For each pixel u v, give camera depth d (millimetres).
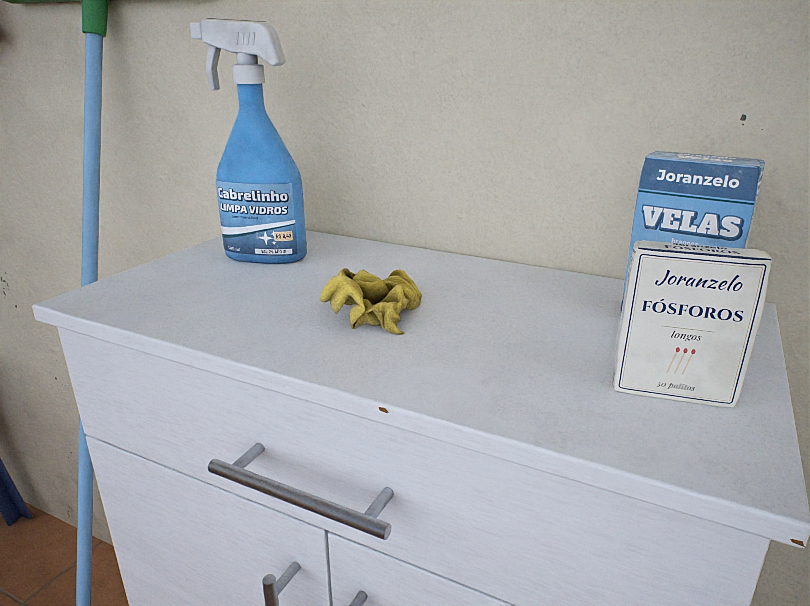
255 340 518
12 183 1105
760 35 530
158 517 646
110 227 1024
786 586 706
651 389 433
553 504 405
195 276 660
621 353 429
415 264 699
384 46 690
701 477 355
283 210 669
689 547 370
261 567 591
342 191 787
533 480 405
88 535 966
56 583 1344
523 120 649
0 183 1122
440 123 693
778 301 600
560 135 638
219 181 672
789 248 579
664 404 427
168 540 654
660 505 355
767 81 540
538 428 400
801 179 555
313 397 455
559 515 406
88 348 590
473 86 660
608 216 645
